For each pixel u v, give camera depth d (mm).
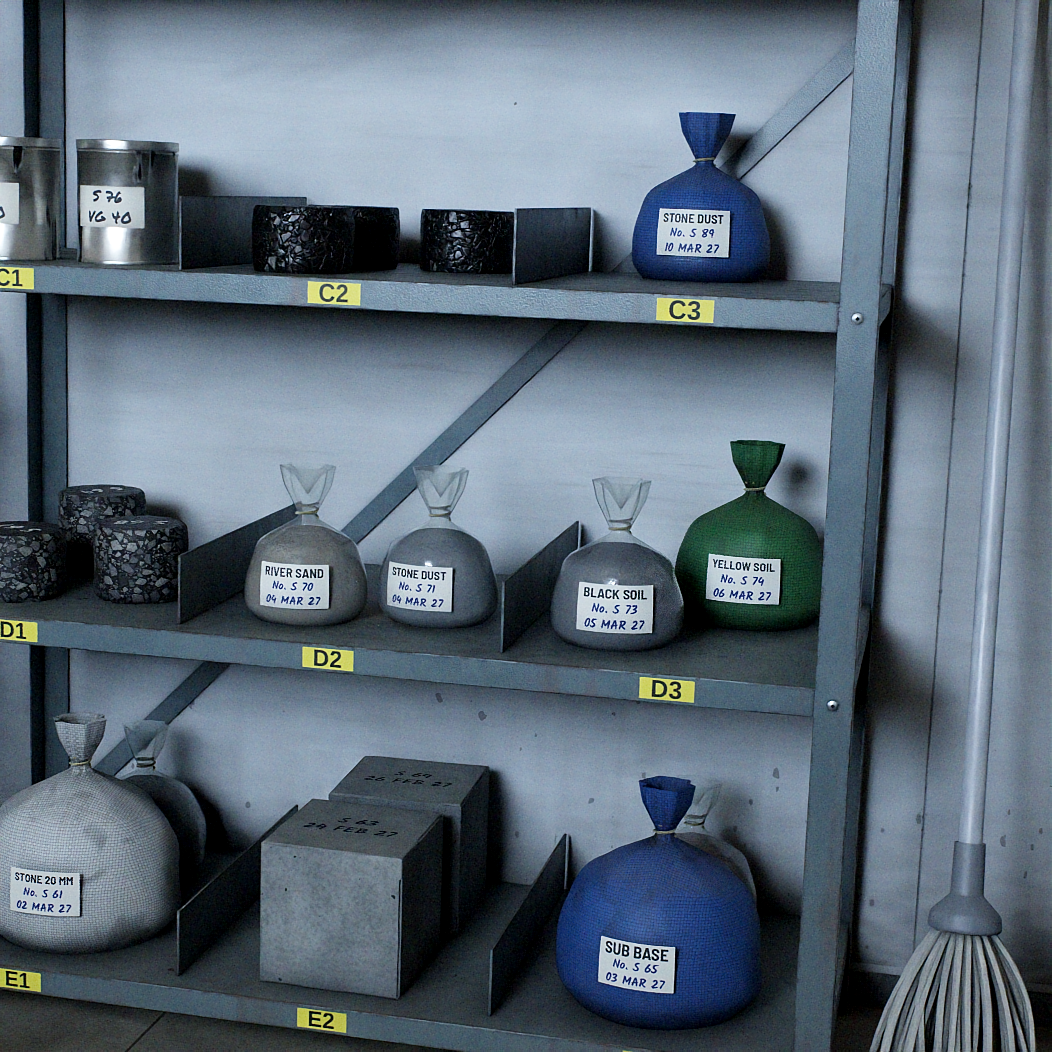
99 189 1888
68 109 2233
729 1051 1835
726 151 2073
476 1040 1871
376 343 2196
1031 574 2074
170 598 1994
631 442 2148
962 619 2098
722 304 1703
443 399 2189
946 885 2150
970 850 1850
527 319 2152
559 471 2172
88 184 1894
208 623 1909
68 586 2056
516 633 1883
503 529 2198
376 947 1919
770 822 2183
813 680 1767
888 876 2163
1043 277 2021
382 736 2272
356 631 1897
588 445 2160
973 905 1838
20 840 1999
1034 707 2096
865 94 1644
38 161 1904
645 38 2073
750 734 2172
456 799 2085
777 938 2118
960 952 1828
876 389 2074
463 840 2088
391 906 1908
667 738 2194
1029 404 2045
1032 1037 1820
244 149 2193
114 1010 2110
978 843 1855
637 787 2212
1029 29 1912
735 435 2121
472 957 2037
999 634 2092
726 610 1949
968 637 2100
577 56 2092
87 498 2112
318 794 2303
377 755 2278
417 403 2196
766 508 1972
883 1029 1866
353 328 2199
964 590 2092
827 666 1731
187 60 2191
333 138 2168
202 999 1931
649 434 2142
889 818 2152
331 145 2170
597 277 1977
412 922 1951
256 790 2320
